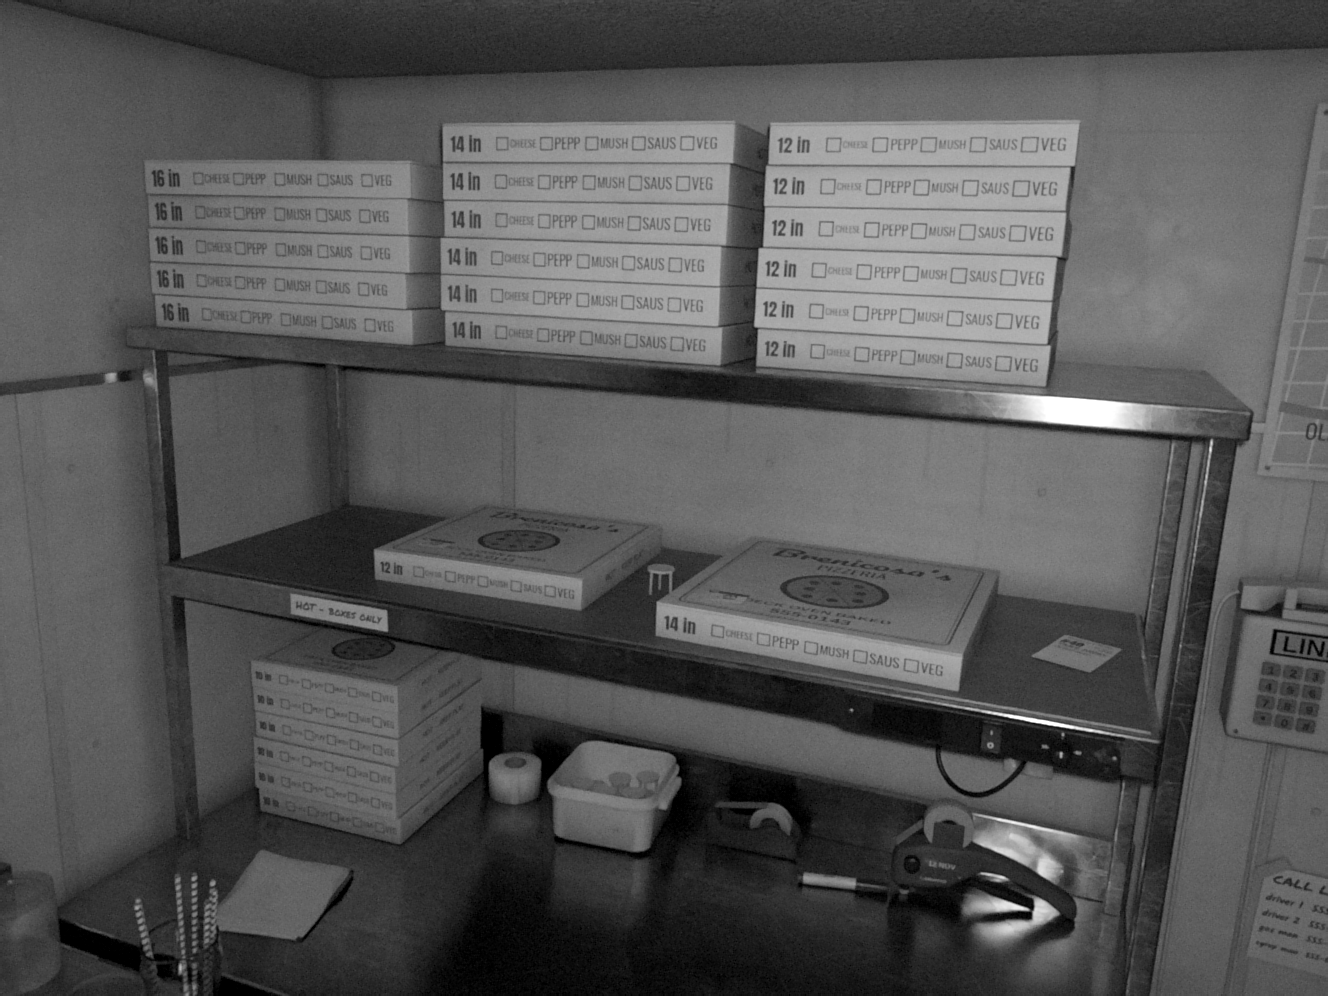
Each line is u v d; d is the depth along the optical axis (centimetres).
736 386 118.1
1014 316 111.9
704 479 172.0
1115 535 150.7
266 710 171.8
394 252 132.5
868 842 171.8
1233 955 156.0
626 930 149.0
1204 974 158.2
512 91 171.3
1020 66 143.6
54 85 137.4
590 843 169.7
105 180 146.0
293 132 178.8
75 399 145.3
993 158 109.9
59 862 151.5
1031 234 110.0
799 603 133.1
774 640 126.3
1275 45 130.4
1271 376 140.0
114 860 160.7
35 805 146.8
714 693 126.6
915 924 152.7
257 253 140.0
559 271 127.3
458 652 179.9
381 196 131.9
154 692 164.3
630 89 164.1
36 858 147.9
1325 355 136.7
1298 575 143.1
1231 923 155.4
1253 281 138.6
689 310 122.2
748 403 166.8
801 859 168.3
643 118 164.2
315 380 190.8
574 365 124.9
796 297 120.0
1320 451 139.0
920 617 129.5
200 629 171.7
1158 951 160.1
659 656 128.3
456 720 180.9
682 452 172.5
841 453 162.9
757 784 177.1
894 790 170.6
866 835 171.7
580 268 126.2
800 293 119.7
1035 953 147.2
